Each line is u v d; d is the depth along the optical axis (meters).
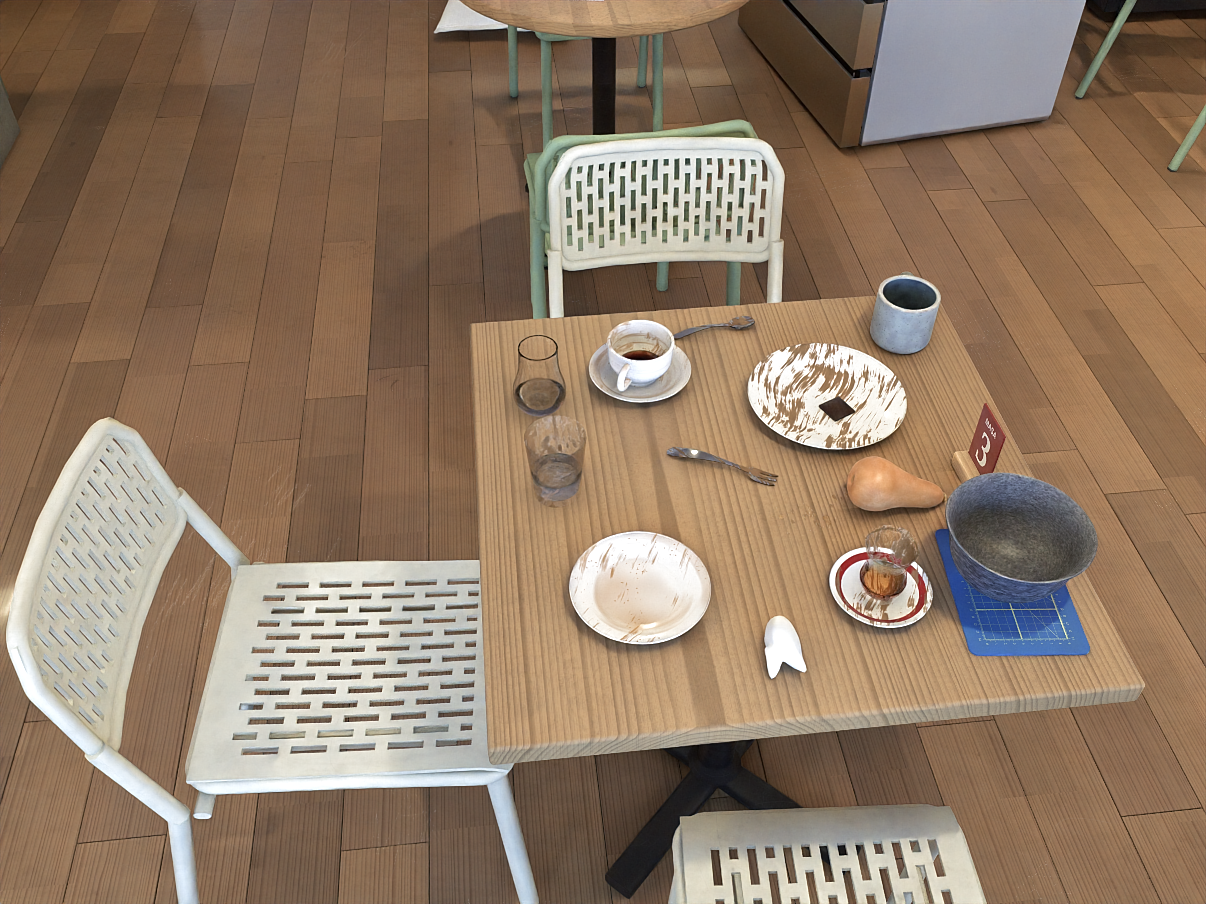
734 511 1.353
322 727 1.485
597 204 2.008
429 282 2.936
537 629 1.228
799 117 3.565
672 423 1.463
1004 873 1.801
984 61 3.313
